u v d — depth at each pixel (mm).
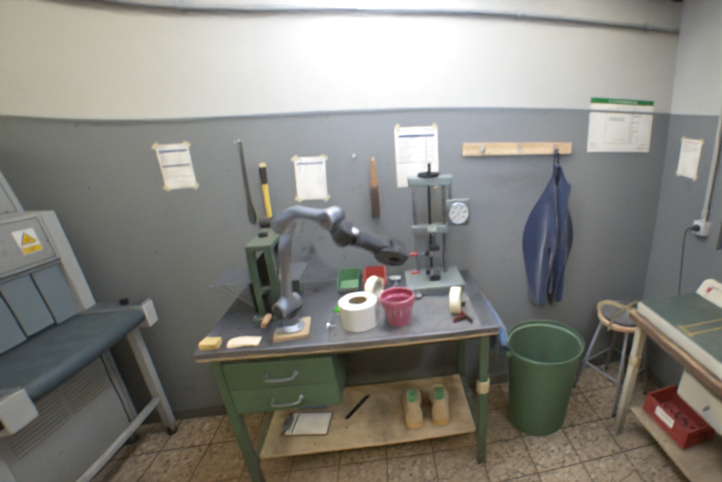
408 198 1910
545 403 1876
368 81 1686
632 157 2104
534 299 2193
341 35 1594
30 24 1361
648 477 1702
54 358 1296
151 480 1678
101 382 1679
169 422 1903
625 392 1871
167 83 1500
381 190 1868
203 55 1497
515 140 1929
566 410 2021
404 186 1886
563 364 1769
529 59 1806
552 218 1987
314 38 1574
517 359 1837
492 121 1872
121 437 1599
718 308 1612
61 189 1544
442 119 1817
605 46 1860
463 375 2230
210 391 2022
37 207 1549
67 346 1364
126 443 1863
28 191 1525
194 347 1916
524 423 1978
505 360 2384
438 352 2255
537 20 1749
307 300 1708
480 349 1576
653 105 2022
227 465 1756
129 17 1403
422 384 2122
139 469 1733
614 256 2301
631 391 1864
